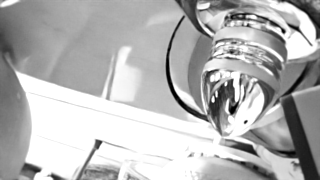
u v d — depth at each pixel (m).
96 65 0.553
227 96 0.143
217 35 0.152
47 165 1.078
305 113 0.073
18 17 0.510
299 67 0.321
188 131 0.641
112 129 0.729
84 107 0.684
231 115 0.143
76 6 0.455
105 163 0.910
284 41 0.151
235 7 0.146
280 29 0.148
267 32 0.148
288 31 0.148
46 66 0.600
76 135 0.813
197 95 0.347
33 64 0.607
